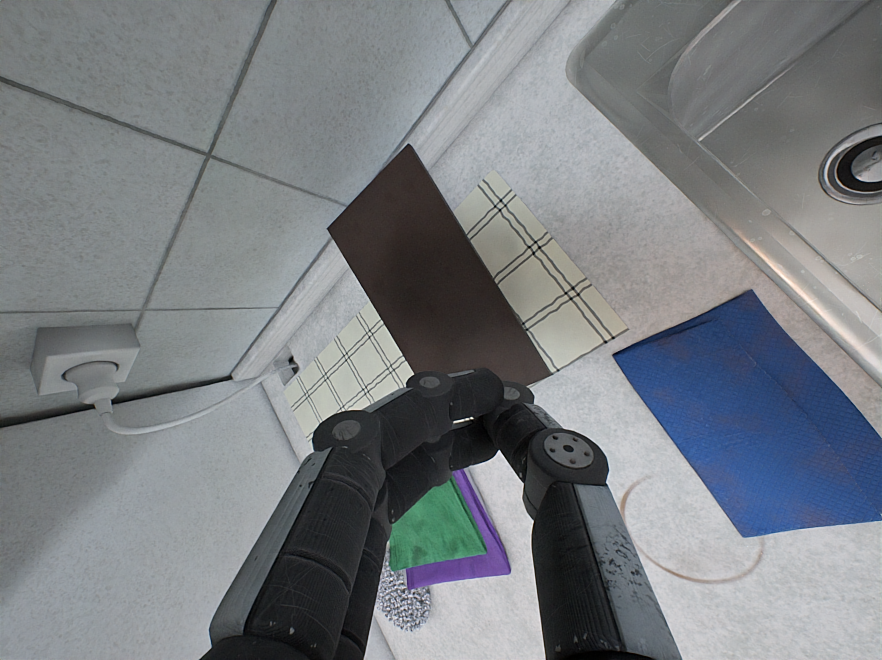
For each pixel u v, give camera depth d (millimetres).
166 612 347
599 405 302
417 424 117
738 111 406
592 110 284
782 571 247
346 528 77
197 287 345
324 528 74
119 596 332
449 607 413
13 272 233
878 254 359
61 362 286
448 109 309
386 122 303
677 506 278
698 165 249
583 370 306
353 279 447
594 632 65
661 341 269
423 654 443
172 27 176
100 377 309
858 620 229
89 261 257
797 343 232
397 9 229
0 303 246
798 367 231
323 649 60
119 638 316
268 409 569
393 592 441
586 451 107
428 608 416
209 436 478
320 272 419
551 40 295
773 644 254
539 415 132
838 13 337
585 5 279
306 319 506
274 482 503
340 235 369
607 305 290
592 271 295
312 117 260
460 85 297
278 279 411
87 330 305
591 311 298
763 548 251
